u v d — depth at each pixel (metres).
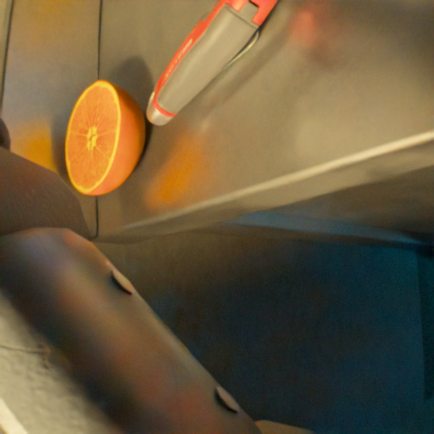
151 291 0.422
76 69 0.389
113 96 0.316
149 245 0.428
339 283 0.589
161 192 0.322
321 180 0.245
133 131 0.314
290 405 0.504
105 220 0.373
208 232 0.436
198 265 0.459
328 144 0.229
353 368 0.582
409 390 0.660
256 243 0.511
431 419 0.694
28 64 0.362
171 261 0.440
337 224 0.503
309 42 0.241
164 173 0.322
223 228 0.421
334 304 0.577
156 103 0.292
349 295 0.598
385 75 0.208
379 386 0.613
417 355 0.687
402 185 0.370
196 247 0.461
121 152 0.310
